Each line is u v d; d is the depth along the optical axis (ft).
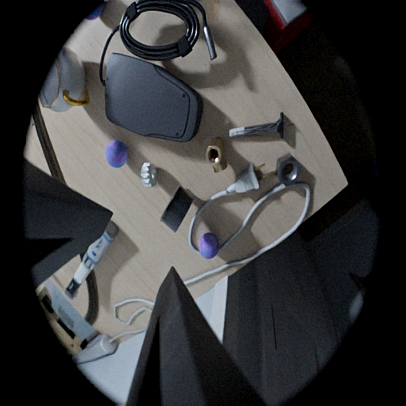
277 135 0.696
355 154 3.456
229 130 0.736
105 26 0.672
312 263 3.885
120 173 0.958
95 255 1.161
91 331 3.323
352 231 3.598
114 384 1.330
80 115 0.878
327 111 3.324
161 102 0.665
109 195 1.042
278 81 0.621
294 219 0.816
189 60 0.666
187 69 0.681
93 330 3.251
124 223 1.101
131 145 0.874
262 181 0.785
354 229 3.574
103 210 0.184
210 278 1.103
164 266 1.164
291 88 0.618
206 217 0.932
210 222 0.939
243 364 0.786
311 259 4.012
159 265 1.173
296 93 0.620
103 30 0.681
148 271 1.229
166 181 0.906
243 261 0.965
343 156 3.556
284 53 3.146
